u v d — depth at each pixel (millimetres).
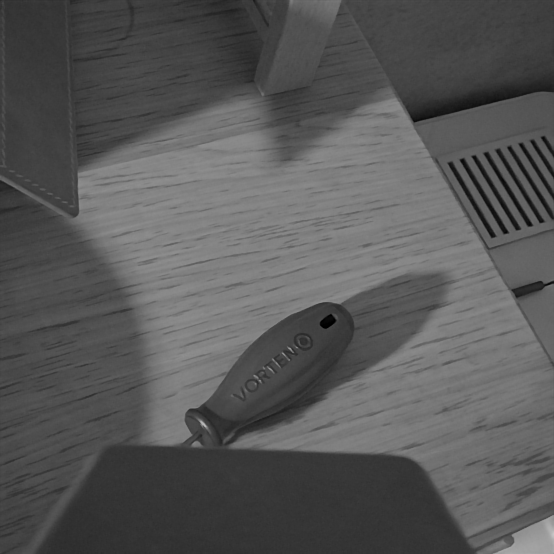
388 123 404
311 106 401
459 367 355
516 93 1015
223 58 405
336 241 372
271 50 377
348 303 360
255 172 380
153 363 335
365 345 353
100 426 321
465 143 932
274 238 367
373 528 62
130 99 386
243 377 313
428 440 339
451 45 868
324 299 359
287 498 68
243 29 415
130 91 388
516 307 372
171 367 335
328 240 371
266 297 355
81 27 399
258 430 330
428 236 381
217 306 349
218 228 365
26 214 353
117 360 333
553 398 356
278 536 60
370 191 386
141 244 356
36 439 315
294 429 332
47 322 335
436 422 343
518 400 353
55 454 314
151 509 65
